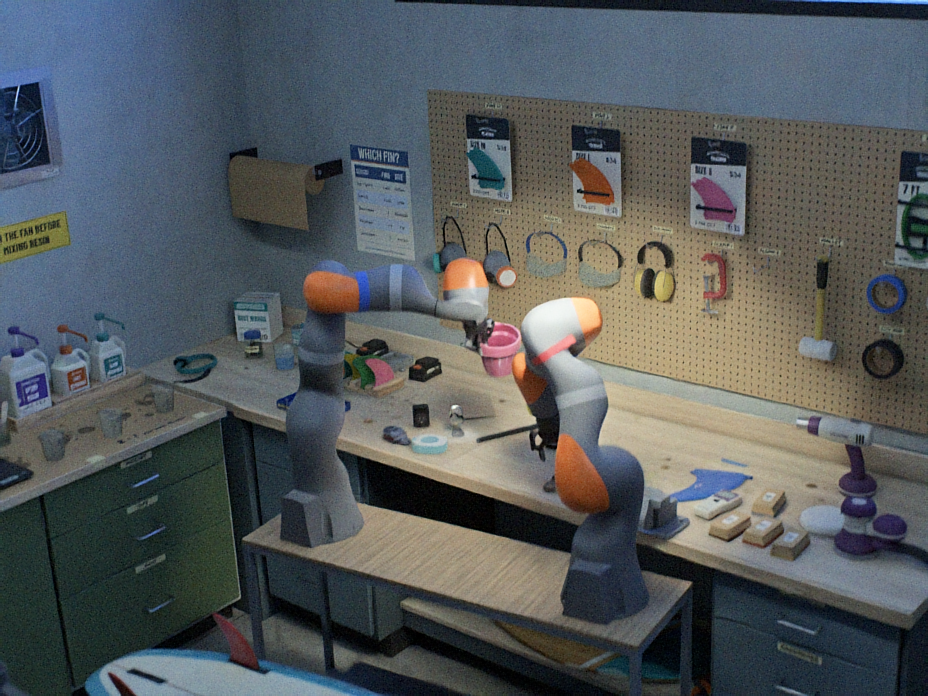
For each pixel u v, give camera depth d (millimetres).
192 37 5280
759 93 4075
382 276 3877
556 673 4535
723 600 3803
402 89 4989
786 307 4196
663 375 4603
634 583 3643
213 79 5397
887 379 4048
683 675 3870
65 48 4858
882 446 4121
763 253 4193
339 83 5186
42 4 4756
